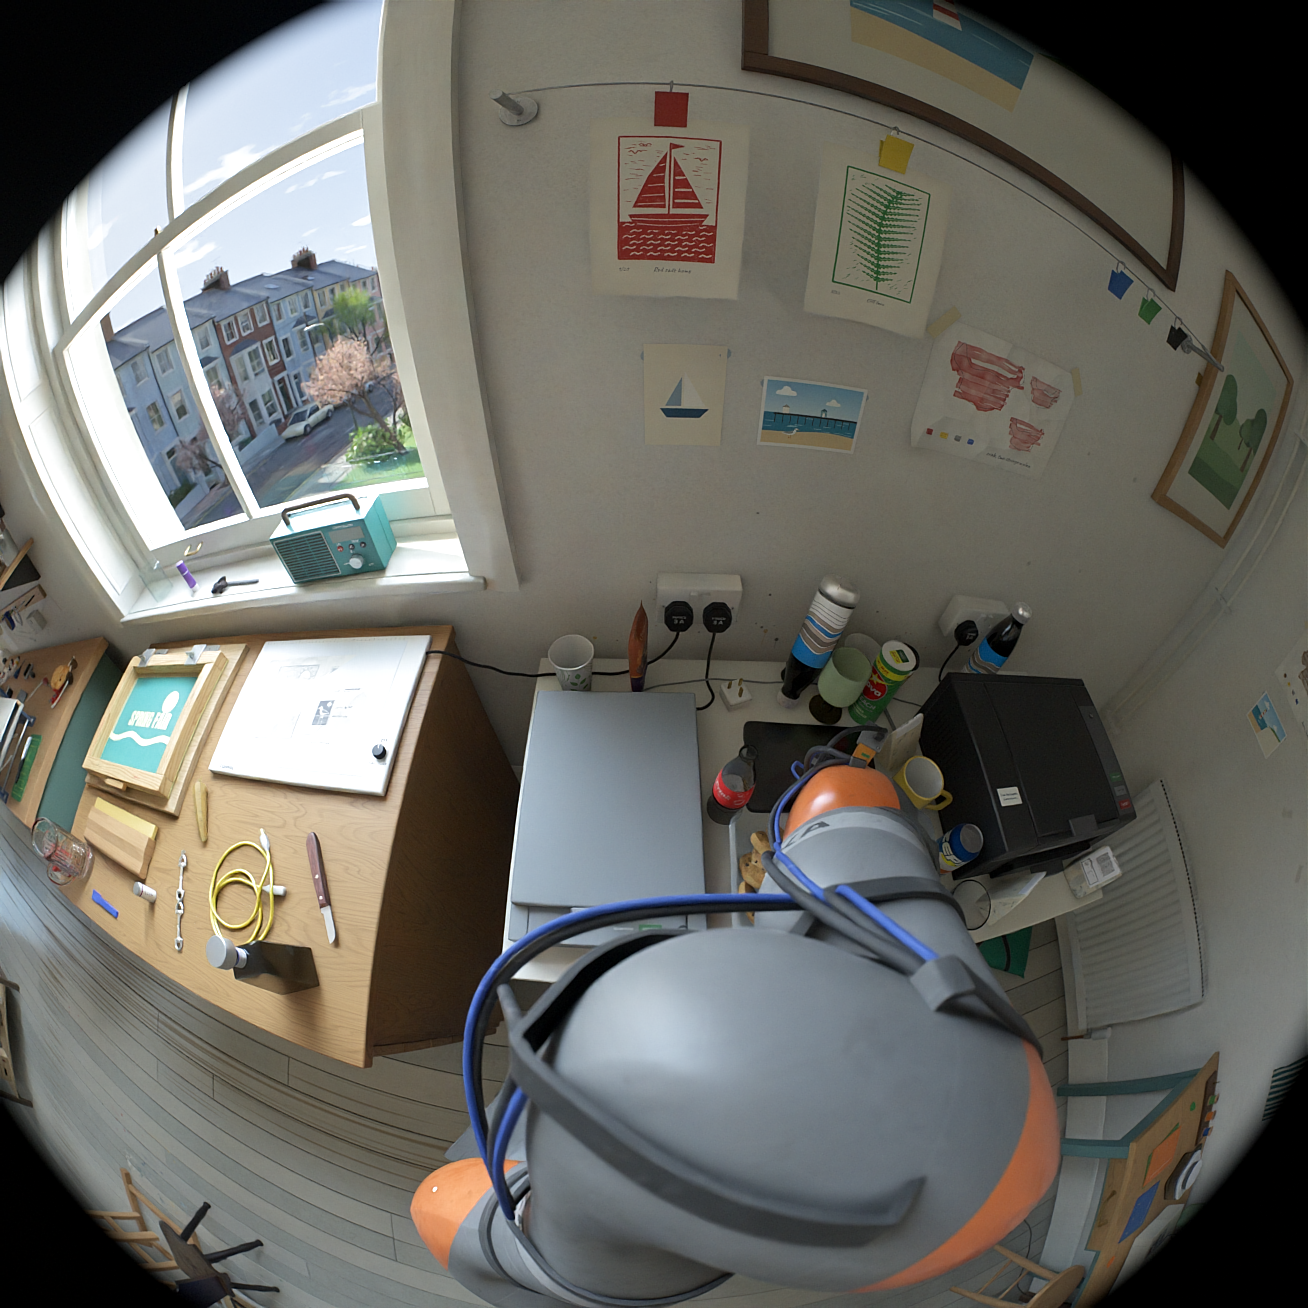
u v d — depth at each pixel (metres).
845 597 0.704
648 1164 0.078
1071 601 0.775
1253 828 0.410
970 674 0.736
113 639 0.857
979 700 0.703
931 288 0.313
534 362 0.498
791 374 0.504
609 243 0.318
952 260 0.323
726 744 0.836
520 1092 0.111
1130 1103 0.465
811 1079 0.087
